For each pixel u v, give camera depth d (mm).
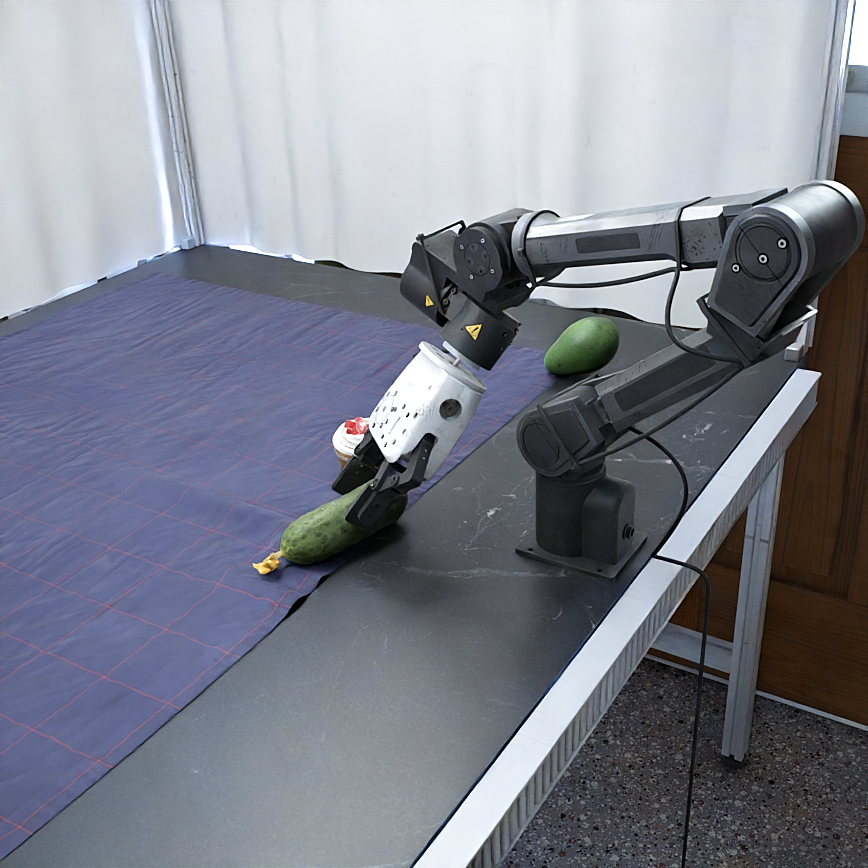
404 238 1672
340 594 959
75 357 1459
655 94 1345
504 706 823
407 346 1442
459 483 1121
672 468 1129
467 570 983
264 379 1369
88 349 1482
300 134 1681
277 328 1519
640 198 1421
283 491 1121
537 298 1716
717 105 1316
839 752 1705
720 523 1066
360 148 1624
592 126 1419
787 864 1522
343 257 1746
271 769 776
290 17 1600
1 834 733
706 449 1161
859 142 1366
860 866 1514
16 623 941
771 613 1742
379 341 1462
